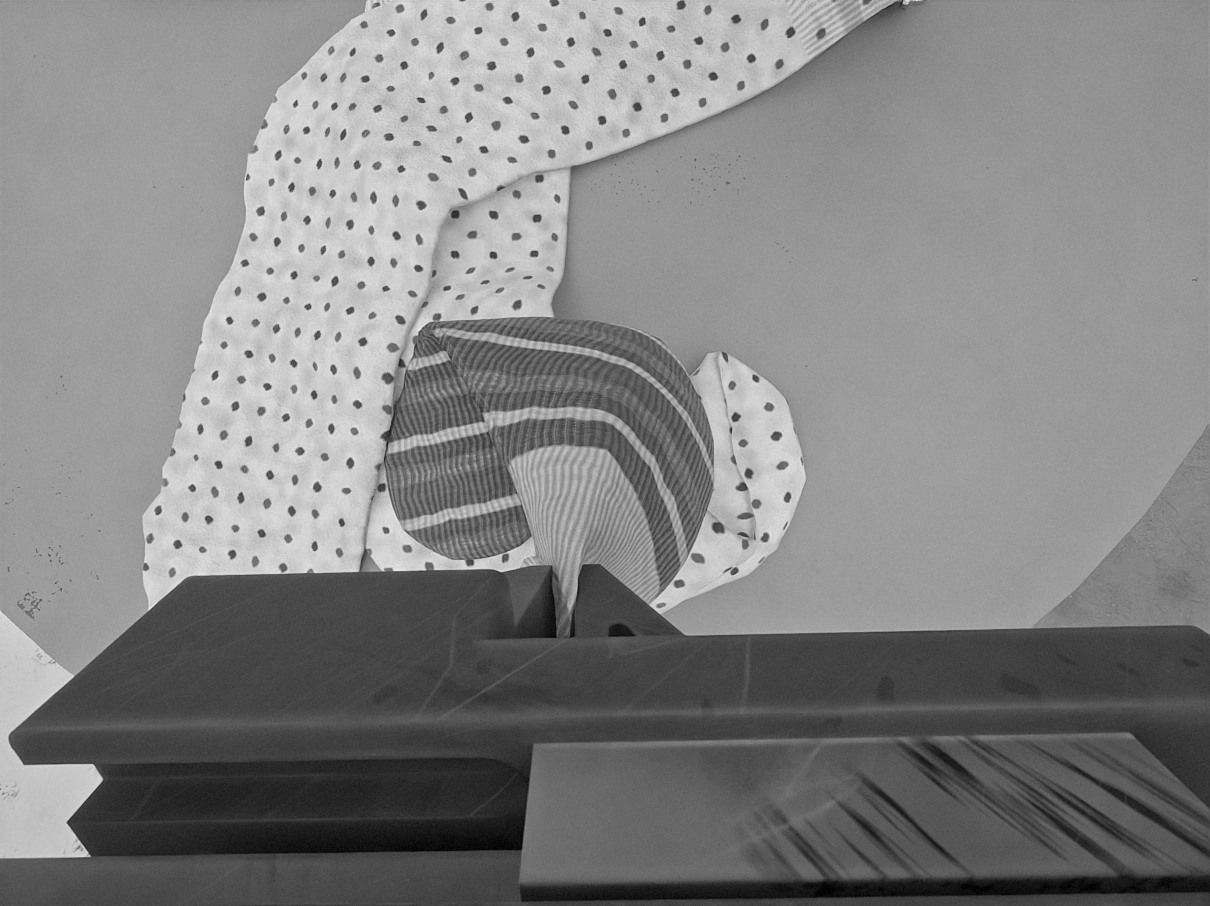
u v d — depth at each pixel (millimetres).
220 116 209
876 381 182
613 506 104
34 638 198
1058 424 176
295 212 195
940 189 185
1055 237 180
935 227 184
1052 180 182
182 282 205
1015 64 186
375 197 180
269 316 193
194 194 207
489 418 127
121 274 207
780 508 172
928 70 188
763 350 185
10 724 232
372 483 181
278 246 195
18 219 212
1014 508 175
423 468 180
